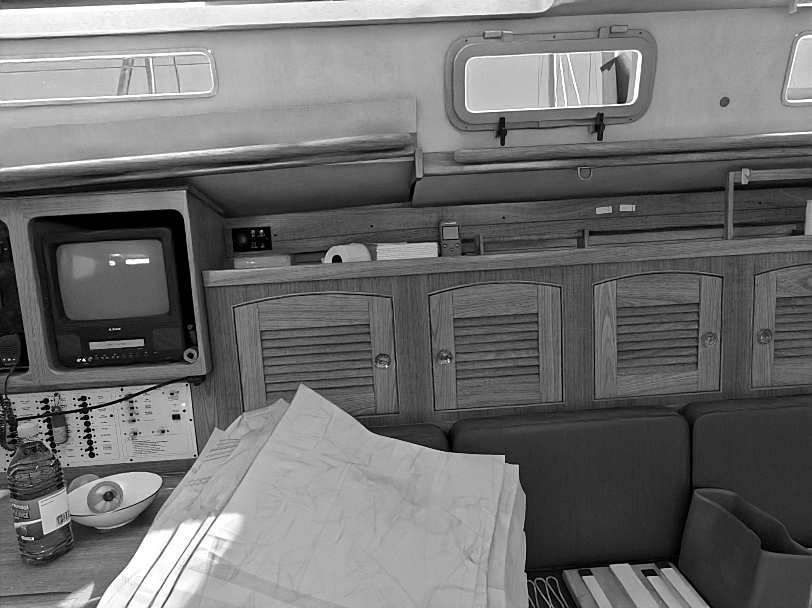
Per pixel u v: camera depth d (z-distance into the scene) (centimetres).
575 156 136.8
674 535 155.1
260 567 98.1
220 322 151.1
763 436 152.8
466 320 155.1
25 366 149.8
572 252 152.5
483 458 122.1
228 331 151.5
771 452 153.2
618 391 159.4
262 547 101.0
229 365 152.8
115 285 145.4
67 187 138.1
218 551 100.5
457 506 111.0
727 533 138.2
